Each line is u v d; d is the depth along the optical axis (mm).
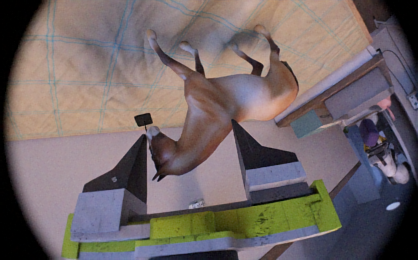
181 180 402
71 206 269
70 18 147
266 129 688
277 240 103
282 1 222
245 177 131
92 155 325
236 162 520
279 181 114
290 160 125
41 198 248
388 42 1831
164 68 258
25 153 260
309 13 258
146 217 124
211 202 416
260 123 685
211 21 215
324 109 721
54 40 157
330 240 3087
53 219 245
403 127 2056
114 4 155
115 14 163
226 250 97
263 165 125
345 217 3761
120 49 202
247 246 102
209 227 93
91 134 342
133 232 105
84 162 312
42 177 262
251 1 201
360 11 1511
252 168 124
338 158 957
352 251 2576
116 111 305
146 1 165
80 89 229
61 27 150
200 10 189
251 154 133
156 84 283
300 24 275
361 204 4309
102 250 108
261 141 635
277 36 283
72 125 289
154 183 366
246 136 150
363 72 498
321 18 277
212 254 90
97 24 164
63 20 145
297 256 2072
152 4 170
